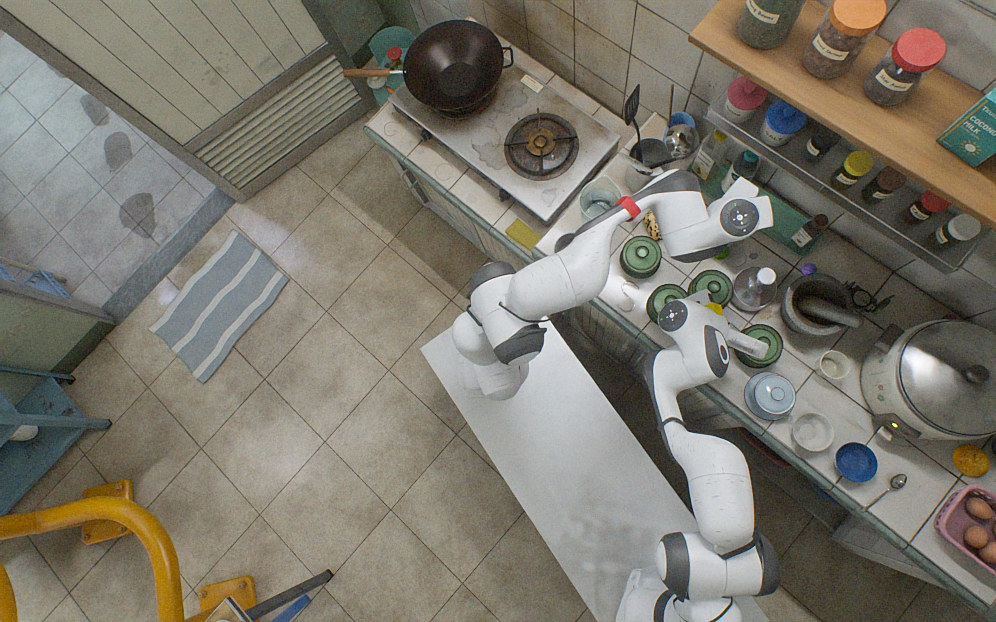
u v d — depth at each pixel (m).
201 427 2.625
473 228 2.281
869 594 2.119
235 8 2.044
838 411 1.527
